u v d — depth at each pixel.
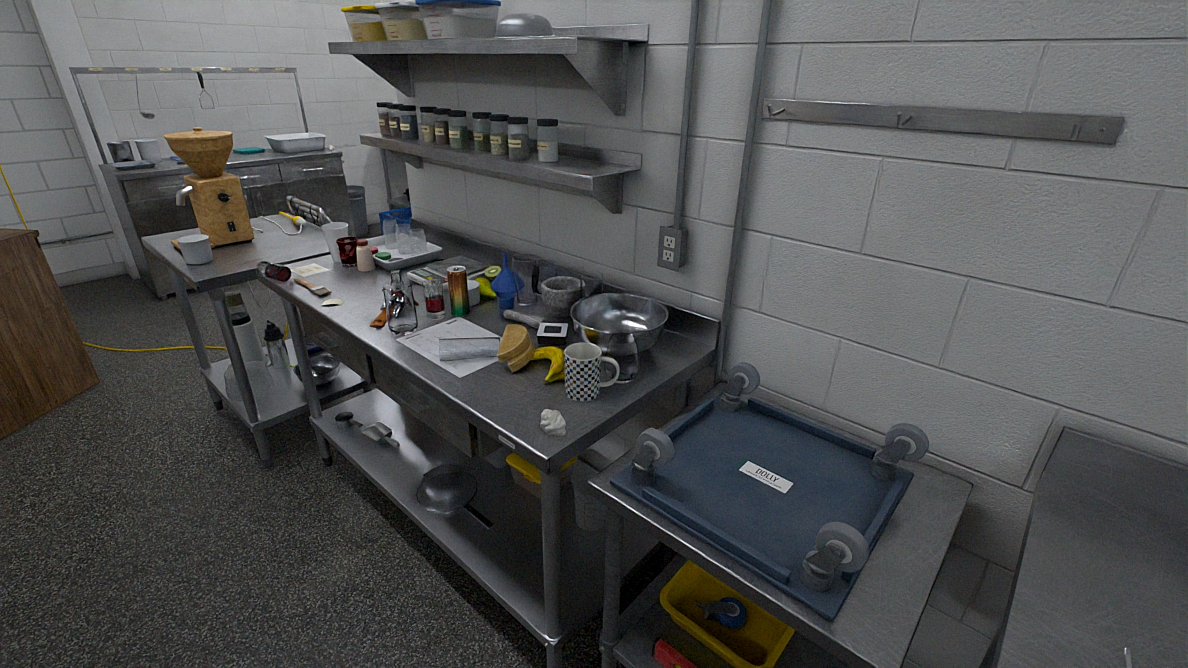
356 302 1.739
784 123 1.201
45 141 3.864
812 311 1.294
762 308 1.381
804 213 1.234
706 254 1.442
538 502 1.839
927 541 1.005
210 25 4.350
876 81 1.059
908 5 0.989
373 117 5.520
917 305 1.136
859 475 1.148
